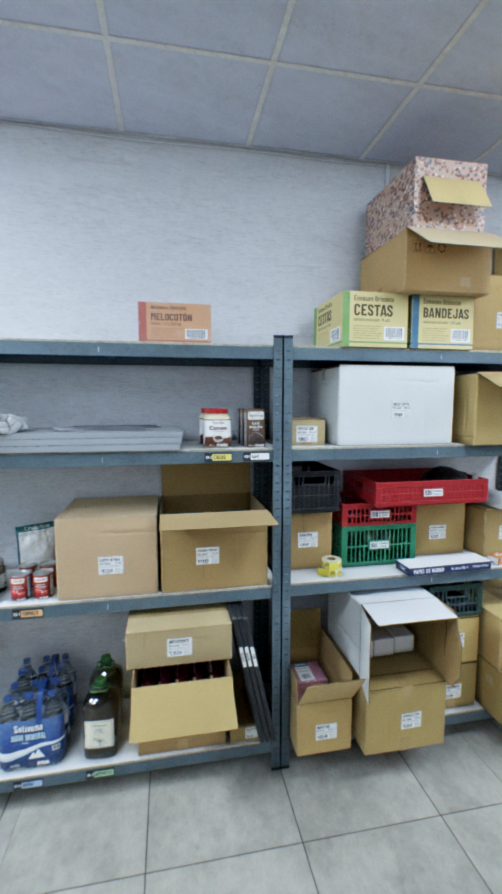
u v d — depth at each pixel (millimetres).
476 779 2022
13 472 2150
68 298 2119
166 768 2082
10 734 1863
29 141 2021
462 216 1905
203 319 1875
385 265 2039
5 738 1860
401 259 1901
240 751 2036
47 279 2093
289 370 1893
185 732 1545
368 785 1990
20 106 1902
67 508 1985
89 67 1680
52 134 2036
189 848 1708
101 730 1933
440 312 1995
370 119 1987
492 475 2669
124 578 1863
